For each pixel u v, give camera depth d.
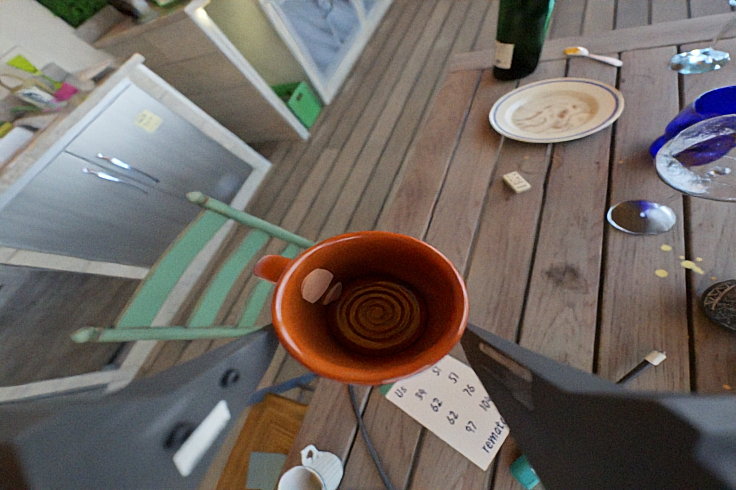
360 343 0.172
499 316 0.349
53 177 0.979
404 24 2.238
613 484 0.050
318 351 0.103
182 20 1.152
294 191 1.685
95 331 0.404
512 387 0.077
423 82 1.788
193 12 1.101
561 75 0.508
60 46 1.333
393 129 1.673
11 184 0.894
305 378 0.876
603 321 0.313
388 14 2.418
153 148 1.232
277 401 0.680
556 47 0.546
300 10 1.610
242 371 0.084
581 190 0.393
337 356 0.114
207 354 0.079
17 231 0.933
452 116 0.548
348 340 0.173
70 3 1.318
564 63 0.520
